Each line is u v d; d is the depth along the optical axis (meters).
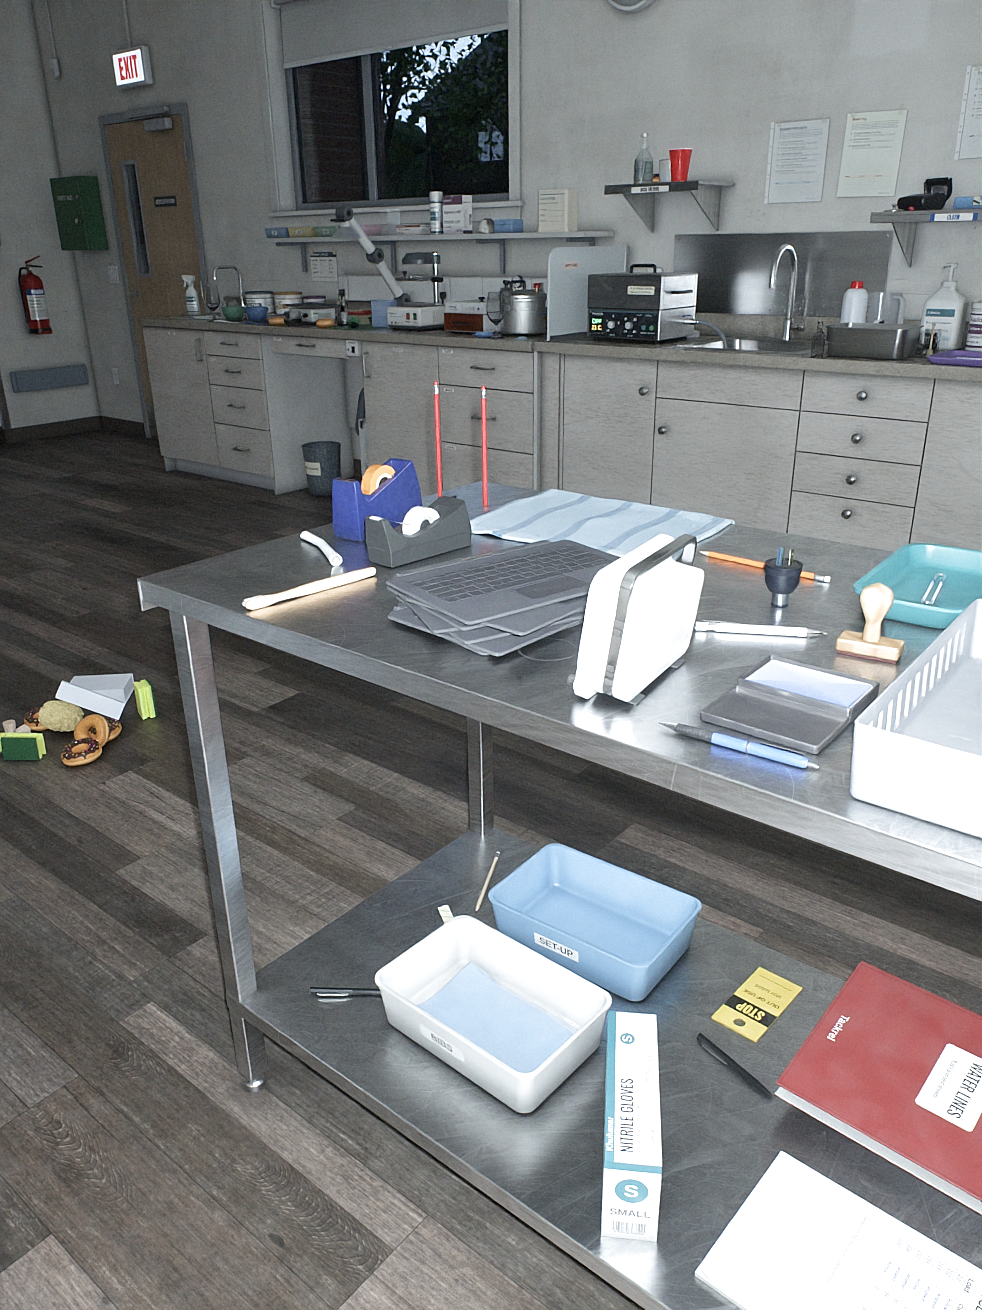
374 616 1.140
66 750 2.682
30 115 6.701
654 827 2.358
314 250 5.594
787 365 3.451
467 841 1.958
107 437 7.301
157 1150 1.537
